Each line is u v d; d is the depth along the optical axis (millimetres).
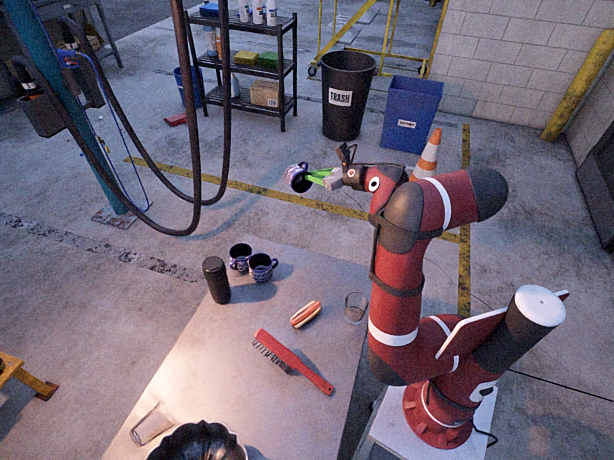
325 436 946
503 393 1802
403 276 611
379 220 612
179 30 1287
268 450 918
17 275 2198
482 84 3676
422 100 2967
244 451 833
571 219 2778
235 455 888
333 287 1292
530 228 2686
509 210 2826
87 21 4434
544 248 2542
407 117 3119
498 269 2385
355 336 1157
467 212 585
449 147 3468
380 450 1324
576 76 3211
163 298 2121
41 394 1706
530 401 1779
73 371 1795
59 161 3054
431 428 966
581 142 3358
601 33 2963
